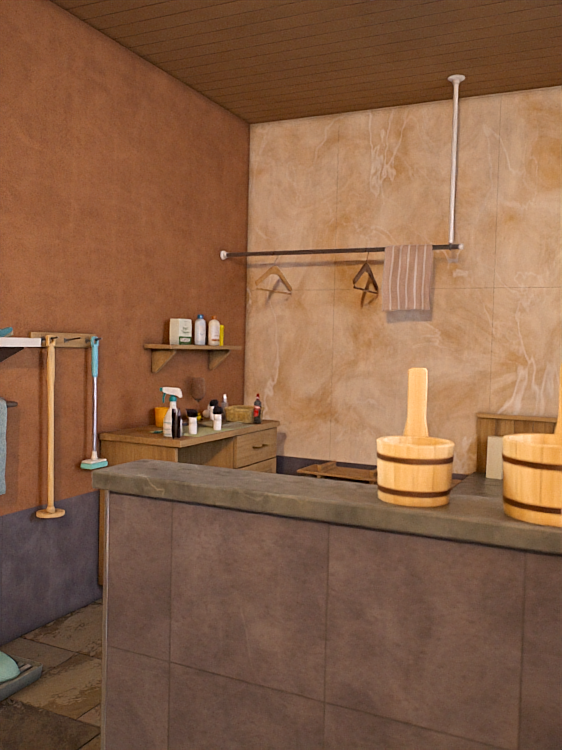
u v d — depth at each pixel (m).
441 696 1.060
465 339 3.788
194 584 1.244
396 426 3.965
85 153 3.012
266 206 4.279
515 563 1.008
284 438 4.268
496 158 3.695
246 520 1.196
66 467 2.985
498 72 3.401
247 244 4.341
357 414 4.063
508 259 3.682
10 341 2.458
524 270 3.649
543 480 0.977
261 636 1.189
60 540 2.970
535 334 3.635
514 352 3.681
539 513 0.984
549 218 3.591
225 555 1.215
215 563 1.224
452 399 3.826
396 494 1.085
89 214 3.050
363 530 1.106
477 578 1.032
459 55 3.215
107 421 3.213
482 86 3.588
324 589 1.137
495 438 3.581
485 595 1.028
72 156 2.942
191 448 3.550
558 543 0.962
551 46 3.096
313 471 3.881
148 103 3.392
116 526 1.315
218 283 4.048
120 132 3.213
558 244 3.576
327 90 3.700
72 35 2.913
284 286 4.241
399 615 1.084
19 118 2.678
